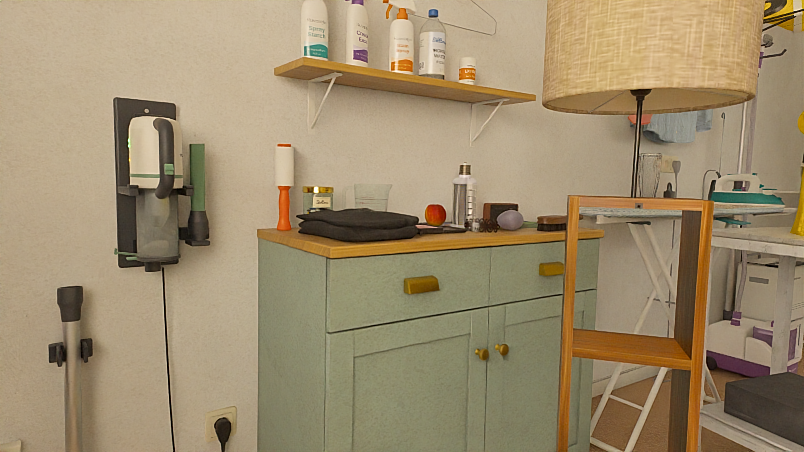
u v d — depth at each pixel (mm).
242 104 1397
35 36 1138
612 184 2388
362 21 1423
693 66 895
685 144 2717
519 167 2030
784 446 1570
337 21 1535
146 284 1301
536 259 1490
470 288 1352
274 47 1434
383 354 1219
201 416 1407
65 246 1199
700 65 895
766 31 3109
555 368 1593
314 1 1383
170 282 1332
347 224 1172
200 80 1332
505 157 1981
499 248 1401
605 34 938
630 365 2600
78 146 1197
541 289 1514
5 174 1128
